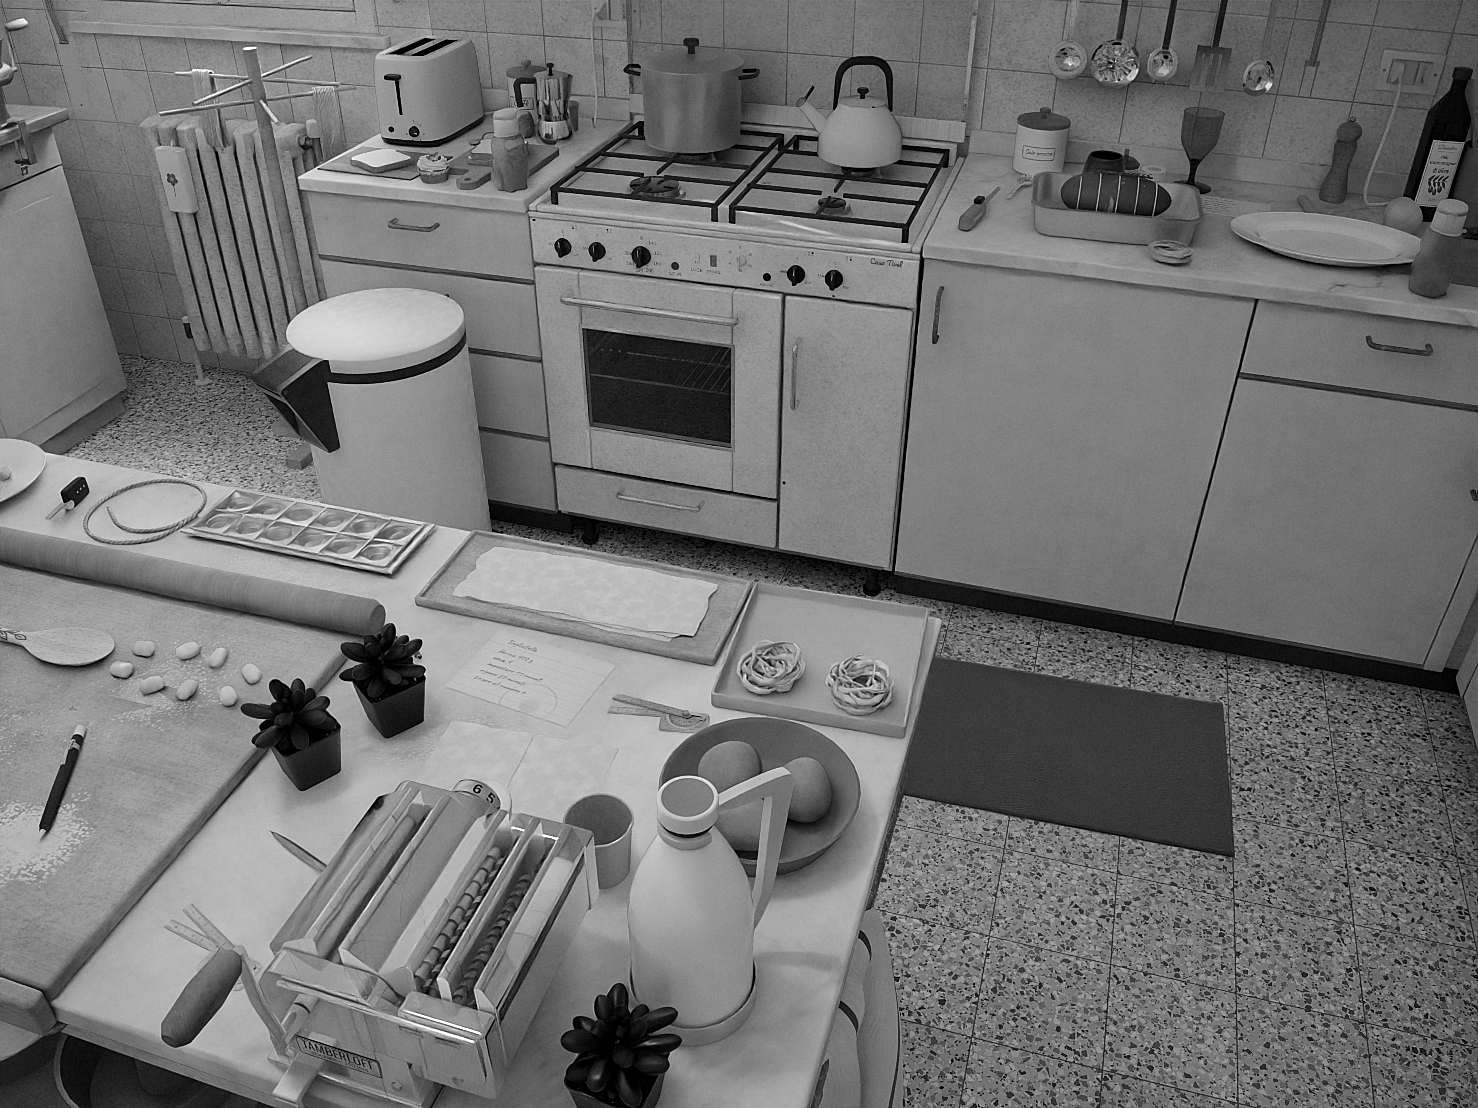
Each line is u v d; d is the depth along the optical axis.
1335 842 2.189
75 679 1.250
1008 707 2.483
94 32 3.180
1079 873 2.135
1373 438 2.205
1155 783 2.306
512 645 1.329
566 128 2.718
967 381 2.388
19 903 1.012
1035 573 2.586
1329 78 2.421
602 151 2.654
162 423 3.468
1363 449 2.222
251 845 1.095
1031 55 2.570
